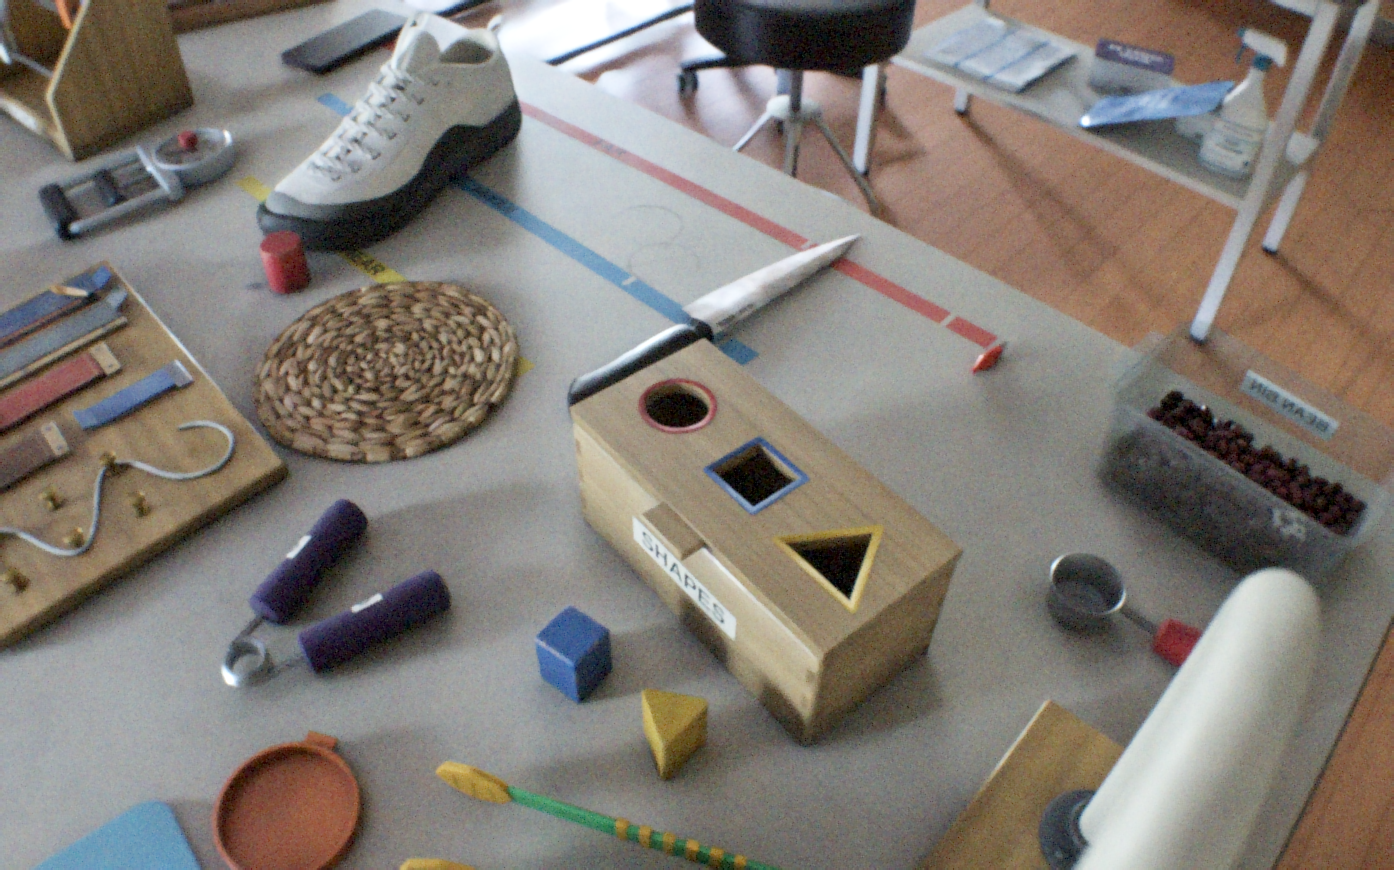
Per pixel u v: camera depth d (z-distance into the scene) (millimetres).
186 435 681
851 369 757
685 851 486
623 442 570
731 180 938
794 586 503
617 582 620
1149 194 2358
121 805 508
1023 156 2459
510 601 609
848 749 544
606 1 3086
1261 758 172
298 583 588
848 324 793
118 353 742
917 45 2201
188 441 677
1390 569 629
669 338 743
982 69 2102
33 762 522
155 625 589
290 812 508
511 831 509
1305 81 1558
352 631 564
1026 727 534
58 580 593
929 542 523
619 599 611
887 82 2719
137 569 618
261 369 740
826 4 1433
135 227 886
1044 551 640
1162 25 3100
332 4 1240
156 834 493
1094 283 2099
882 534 526
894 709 561
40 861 483
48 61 1125
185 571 618
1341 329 2018
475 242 865
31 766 520
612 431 576
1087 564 611
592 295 814
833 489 548
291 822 505
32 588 588
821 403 731
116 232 881
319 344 762
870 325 793
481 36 937
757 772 534
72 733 536
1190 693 192
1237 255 1809
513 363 747
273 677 555
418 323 778
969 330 791
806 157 2425
